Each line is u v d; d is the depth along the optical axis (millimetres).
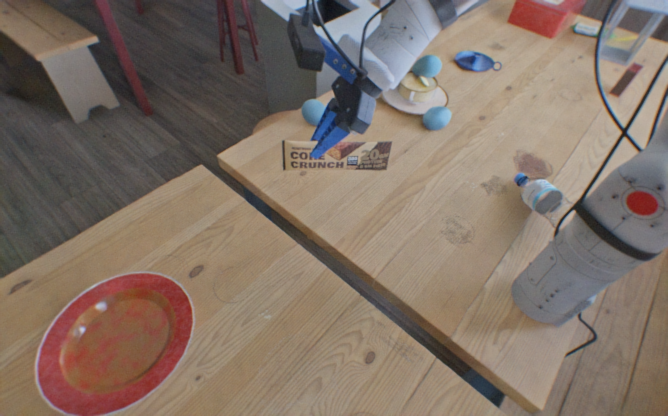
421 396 498
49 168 1722
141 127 1960
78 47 1675
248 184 759
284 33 1261
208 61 2459
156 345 516
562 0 1297
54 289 566
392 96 972
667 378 828
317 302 579
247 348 526
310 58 412
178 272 598
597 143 906
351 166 610
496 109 977
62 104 2050
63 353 492
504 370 528
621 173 385
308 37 429
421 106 954
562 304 527
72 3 2926
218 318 552
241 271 607
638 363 847
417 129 896
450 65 1124
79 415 443
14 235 1469
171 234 647
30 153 1779
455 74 1088
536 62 1175
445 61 1139
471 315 581
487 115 956
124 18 2806
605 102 417
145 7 2961
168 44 2579
